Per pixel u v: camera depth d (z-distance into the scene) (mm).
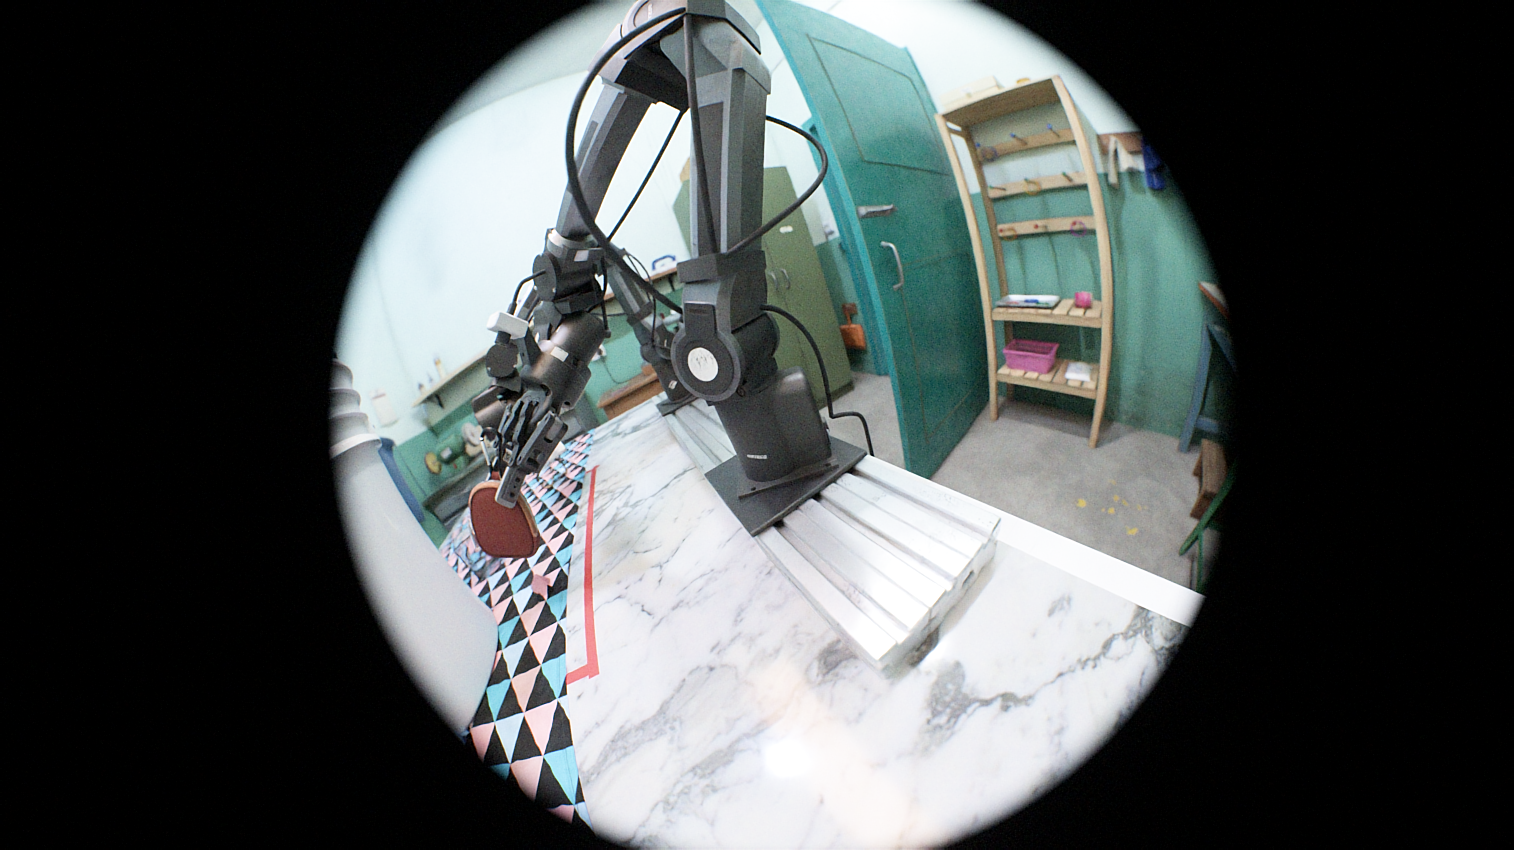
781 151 1996
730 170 155
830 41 581
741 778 96
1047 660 99
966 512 177
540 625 226
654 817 69
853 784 83
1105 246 612
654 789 88
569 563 319
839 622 144
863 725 113
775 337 267
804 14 497
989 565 171
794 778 93
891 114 805
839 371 2302
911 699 117
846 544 193
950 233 1117
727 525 310
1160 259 534
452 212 973
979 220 1207
